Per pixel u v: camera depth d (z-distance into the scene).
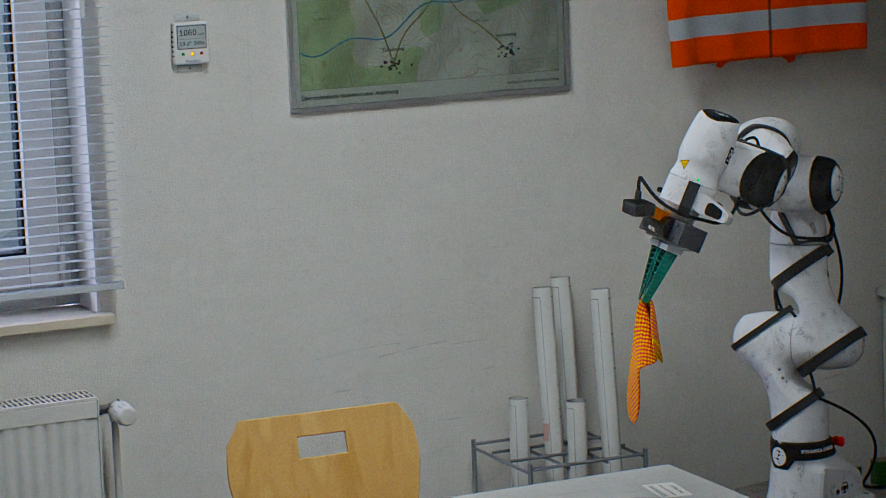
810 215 4.808
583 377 6.134
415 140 5.892
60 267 5.705
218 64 5.685
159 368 5.712
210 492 5.793
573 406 5.769
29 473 5.472
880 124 6.381
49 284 5.708
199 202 5.704
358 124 5.832
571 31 6.017
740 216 6.253
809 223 4.816
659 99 6.129
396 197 5.890
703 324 6.247
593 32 6.040
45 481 5.489
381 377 5.926
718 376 6.280
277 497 4.855
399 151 5.880
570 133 6.046
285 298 5.811
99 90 5.585
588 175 6.077
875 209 6.404
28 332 5.543
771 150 4.429
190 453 5.763
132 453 5.709
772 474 4.918
